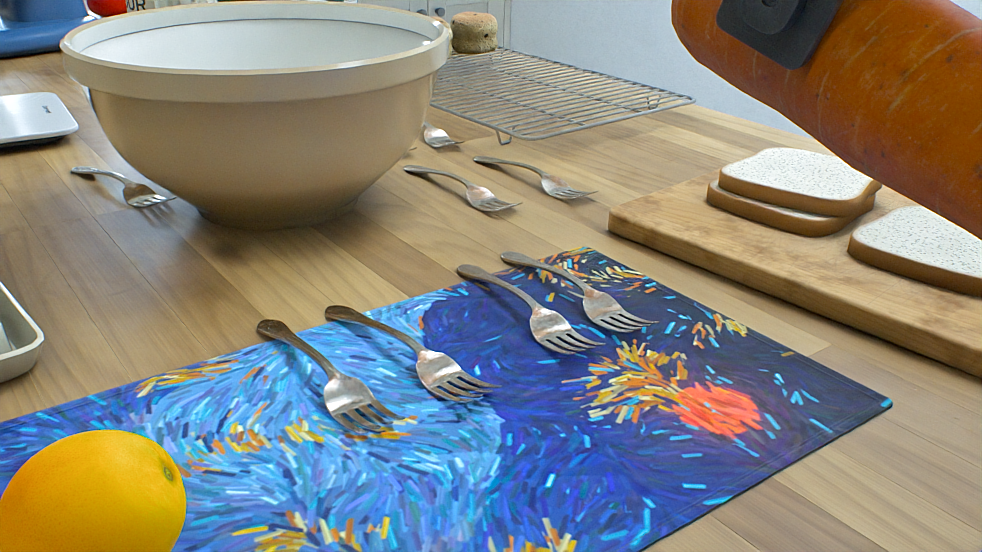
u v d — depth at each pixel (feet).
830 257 2.031
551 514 1.312
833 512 1.334
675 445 1.469
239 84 1.854
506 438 1.479
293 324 1.830
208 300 1.920
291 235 2.246
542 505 1.330
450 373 1.643
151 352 1.721
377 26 2.630
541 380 1.642
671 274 2.074
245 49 2.670
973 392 1.638
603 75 3.576
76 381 1.625
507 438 1.479
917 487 1.389
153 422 1.505
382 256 2.140
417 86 2.138
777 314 1.902
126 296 1.931
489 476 1.389
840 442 1.492
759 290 1.995
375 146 2.117
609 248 2.203
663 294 1.968
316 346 1.741
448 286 1.999
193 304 1.903
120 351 1.723
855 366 1.714
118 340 1.761
